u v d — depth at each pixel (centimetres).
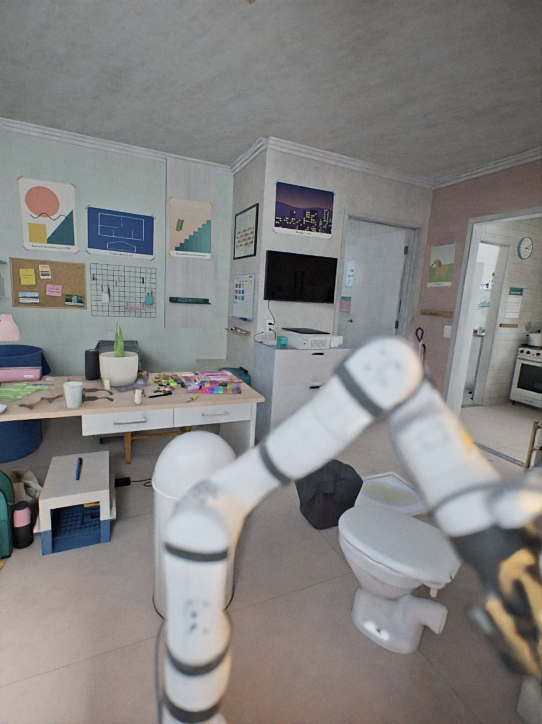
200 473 133.6
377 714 116.4
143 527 198.9
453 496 32.8
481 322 601.2
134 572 167.4
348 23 168.4
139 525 200.3
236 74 213.7
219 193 379.5
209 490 48.2
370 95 226.7
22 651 128.9
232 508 47.5
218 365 372.3
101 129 302.7
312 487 202.1
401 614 140.6
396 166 343.3
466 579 176.1
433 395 41.5
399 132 273.8
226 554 43.7
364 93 224.9
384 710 117.6
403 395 37.7
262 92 231.1
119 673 123.7
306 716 114.5
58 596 152.2
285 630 143.4
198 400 187.3
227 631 49.2
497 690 126.0
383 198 358.9
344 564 180.9
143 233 356.5
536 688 113.4
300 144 306.7
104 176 334.2
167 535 44.0
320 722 113.2
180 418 186.9
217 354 411.8
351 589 165.6
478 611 30.5
